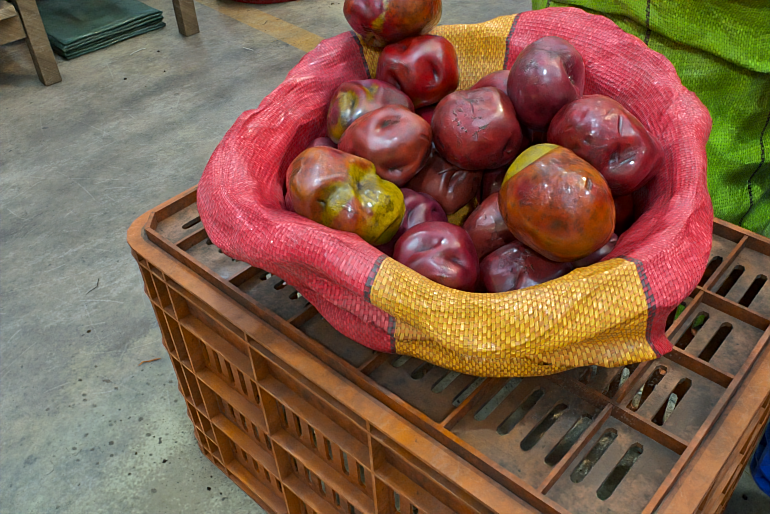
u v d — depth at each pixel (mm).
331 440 544
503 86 552
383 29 588
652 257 401
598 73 573
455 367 466
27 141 1434
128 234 654
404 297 420
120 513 779
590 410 481
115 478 815
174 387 917
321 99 611
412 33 595
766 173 768
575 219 410
